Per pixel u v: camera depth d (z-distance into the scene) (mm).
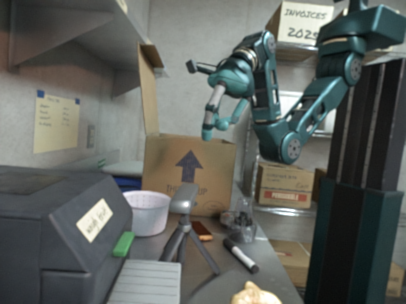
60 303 249
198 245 515
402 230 2134
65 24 684
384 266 830
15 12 681
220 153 830
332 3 2002
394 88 781
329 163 966
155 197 775
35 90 802
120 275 369
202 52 2059
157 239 650
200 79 2077
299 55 1840
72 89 1020
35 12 683
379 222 793
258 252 635
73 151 1081
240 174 2132
